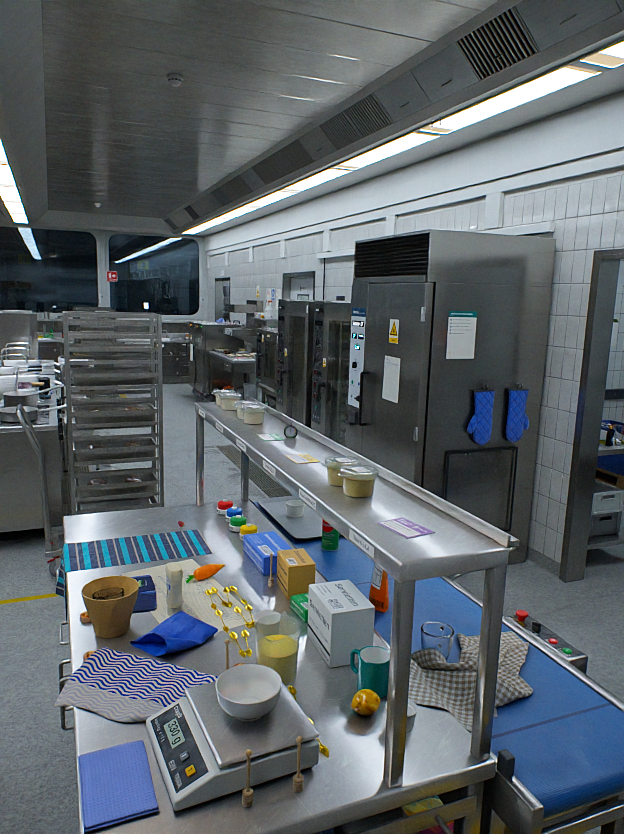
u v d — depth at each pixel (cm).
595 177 386.6
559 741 142.1
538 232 427.2
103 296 1280.6
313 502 150.5
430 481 410.9
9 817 222.1
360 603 163.5
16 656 319.5
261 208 883.1
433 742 134.7
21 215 1049.7
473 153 486.0
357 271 470.6
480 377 411.0
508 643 180.5
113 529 250.1
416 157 541.2
